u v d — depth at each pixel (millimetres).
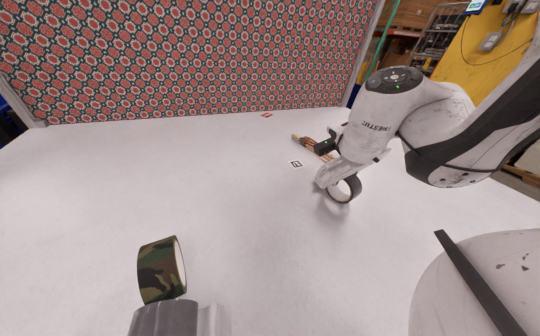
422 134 262
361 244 441
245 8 795
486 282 51
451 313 54
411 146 274
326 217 499
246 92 1025
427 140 252
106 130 797
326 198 558
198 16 756
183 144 750
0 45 620
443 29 3432
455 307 54
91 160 624
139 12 689
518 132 185
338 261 403
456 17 3249
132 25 704
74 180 542
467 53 1429
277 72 1018
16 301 308
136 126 848
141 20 704
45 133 741
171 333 227
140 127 843
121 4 661
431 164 244
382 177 666
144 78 819
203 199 519
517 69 165
